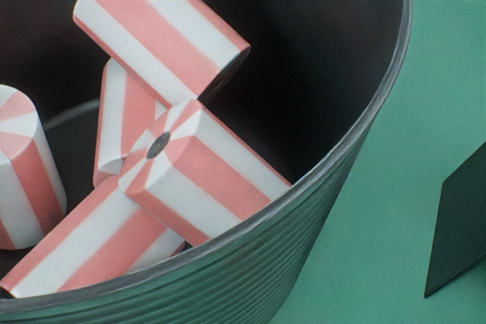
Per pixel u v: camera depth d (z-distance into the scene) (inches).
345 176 12.70
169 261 9.47
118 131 18.51
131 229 16.87
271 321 18.35
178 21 17.19
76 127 22.18
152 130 16.75
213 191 15.30
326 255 19.40
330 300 18.63
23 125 17.08
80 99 22.46
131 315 10.71
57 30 20.54
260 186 15.99
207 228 15.74
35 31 20.22
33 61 20.76
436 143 21.46
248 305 13.88
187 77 17.17
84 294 9.30
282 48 19.03
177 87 17.35
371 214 20.10
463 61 23.36
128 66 17.91
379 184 20.68
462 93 22.57
